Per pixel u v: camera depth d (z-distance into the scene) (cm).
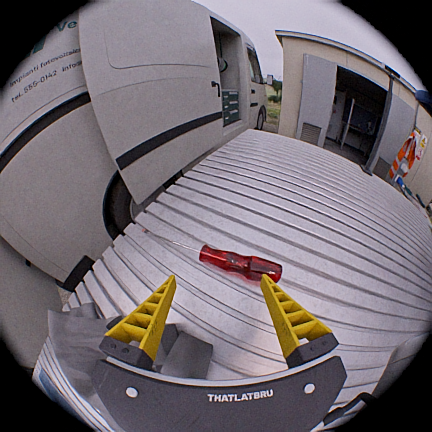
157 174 93.1
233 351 11.6
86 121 42.1
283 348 6.2
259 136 55.3
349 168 37.4
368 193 27.6
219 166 37.7
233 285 18.7
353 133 285.4
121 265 20.1
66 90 21.8
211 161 40.0
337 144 310.8
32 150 20.8
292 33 69.5
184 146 105.0
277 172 34.5
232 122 203.1
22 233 23.2
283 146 47.0
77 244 59.9
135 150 69.3
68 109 30.7
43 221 36.4
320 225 23.2
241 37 94.7
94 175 60.4
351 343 7.5
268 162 38.5
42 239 36.3
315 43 67.0
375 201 25.0
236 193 30.8
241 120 214.7
